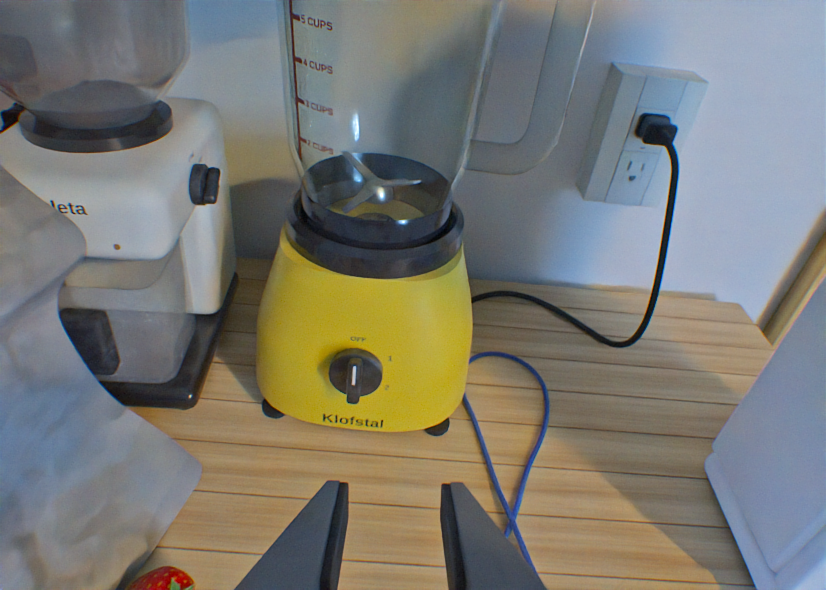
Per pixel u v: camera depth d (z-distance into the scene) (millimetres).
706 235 591
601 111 502
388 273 351
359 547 350
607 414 462
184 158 356
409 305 360
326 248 348
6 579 253
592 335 538
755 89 499
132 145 341
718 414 474
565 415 457
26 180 304
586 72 494
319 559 94
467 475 401
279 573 90
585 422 453
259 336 399
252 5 466
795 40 474
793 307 619
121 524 317
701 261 610
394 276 353
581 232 591
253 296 540
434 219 358
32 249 272
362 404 391
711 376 513
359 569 339
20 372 295
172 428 408
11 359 289
